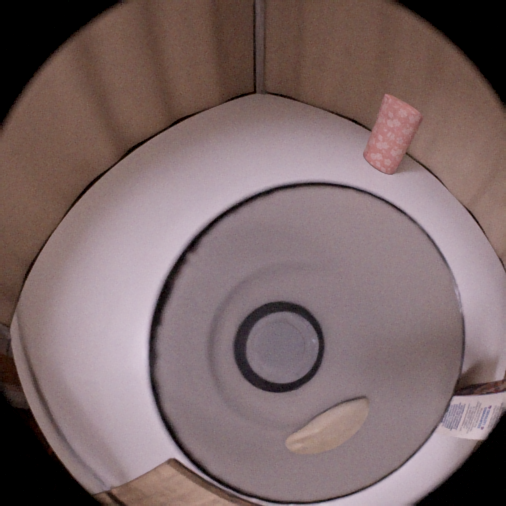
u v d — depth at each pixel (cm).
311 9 13.0
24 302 16.0
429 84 14.7
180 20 12.7
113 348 16.0
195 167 28.6
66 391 11.2
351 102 37.1
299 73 37.3
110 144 28.2
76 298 18.3
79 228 24.0
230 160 29.1
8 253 12.1
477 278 19.0
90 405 11.5
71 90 9.8
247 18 21.1
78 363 14.1
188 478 8.2
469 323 15.5
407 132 19.5
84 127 19.4
